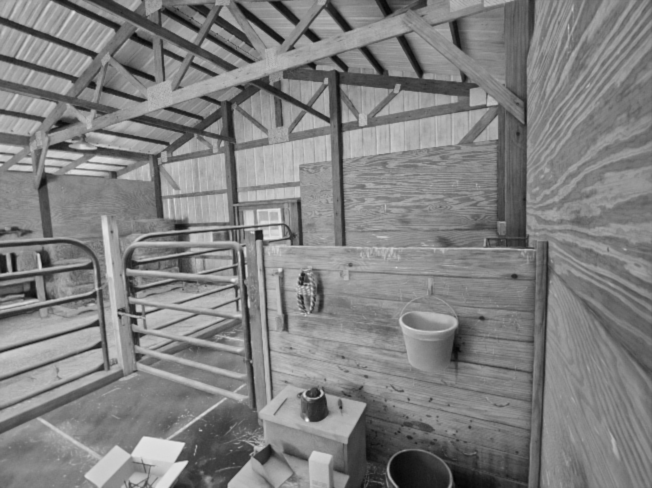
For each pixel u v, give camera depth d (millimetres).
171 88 3601
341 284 1823
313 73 5366
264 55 2966
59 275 5104
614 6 592
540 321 1358
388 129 4913
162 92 3677
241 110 6165
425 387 1653
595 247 725
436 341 1399
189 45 2746
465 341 1537
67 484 1744
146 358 3188
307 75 5423
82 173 8123
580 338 839
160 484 1577
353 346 1828
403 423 1731
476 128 4311
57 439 2125
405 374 1697
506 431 1489
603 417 656
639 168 506
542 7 1390
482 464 1555
